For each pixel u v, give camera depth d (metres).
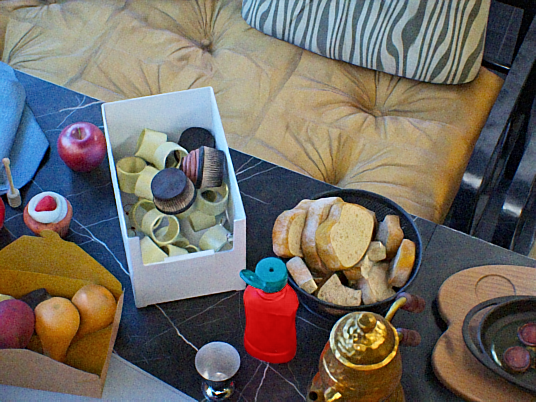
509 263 2.000
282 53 2.604
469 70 2.509
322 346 1.908
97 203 2.061
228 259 1.893
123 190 1.991
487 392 1.840
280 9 2.567
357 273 1.895
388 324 1.664
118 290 1.885
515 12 3.373
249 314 1.810
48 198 1.969
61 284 1.906
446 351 1.881
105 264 1.991
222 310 1.944
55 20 2.672
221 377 1.859
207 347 1.823
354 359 1.638
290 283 1.974
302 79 2.572
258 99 2.532
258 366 1.887
